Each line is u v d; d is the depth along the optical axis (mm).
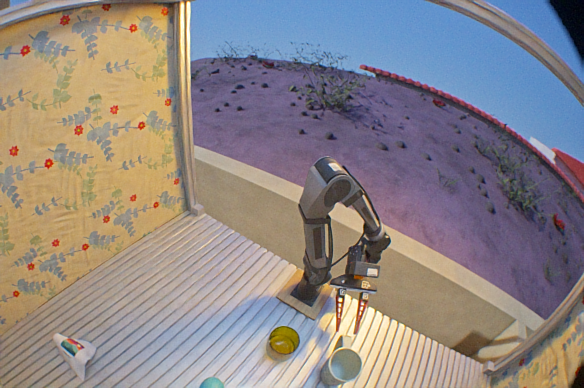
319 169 435
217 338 573
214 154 2047
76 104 468
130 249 813
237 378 485
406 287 1199
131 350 515
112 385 423
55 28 307
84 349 452
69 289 636
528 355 179
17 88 311
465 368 388
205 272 754
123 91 563
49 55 338
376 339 551
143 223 847
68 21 323
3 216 393
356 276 532
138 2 431
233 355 537
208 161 1930
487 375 322
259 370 503
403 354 496
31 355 416
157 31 536
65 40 349
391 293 1296
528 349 191
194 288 701
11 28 208
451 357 439
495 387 253
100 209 669
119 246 790
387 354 516
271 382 476
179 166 878
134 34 489
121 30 452
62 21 310
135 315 604
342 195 411
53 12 274
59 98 421
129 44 496
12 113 328
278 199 1598
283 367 509
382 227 523
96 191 633
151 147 737
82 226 632
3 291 424
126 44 489
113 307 614
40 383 354
